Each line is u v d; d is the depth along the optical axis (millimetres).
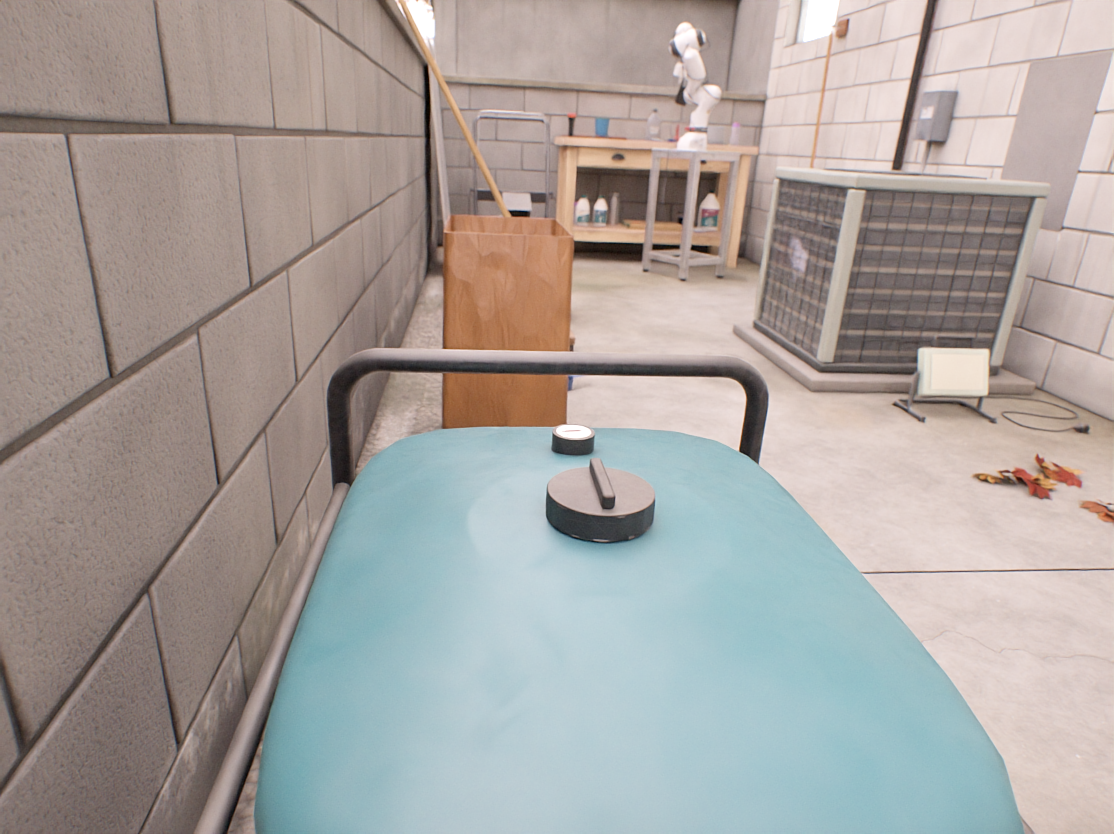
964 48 3326
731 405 2509
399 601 477
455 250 1646
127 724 642
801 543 580
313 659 437
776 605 481
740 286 4752
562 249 1669
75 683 566
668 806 348
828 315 2688
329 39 1492
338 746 373
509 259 1665
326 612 480
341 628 460
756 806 351
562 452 697
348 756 367
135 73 647
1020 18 2985
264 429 1070
